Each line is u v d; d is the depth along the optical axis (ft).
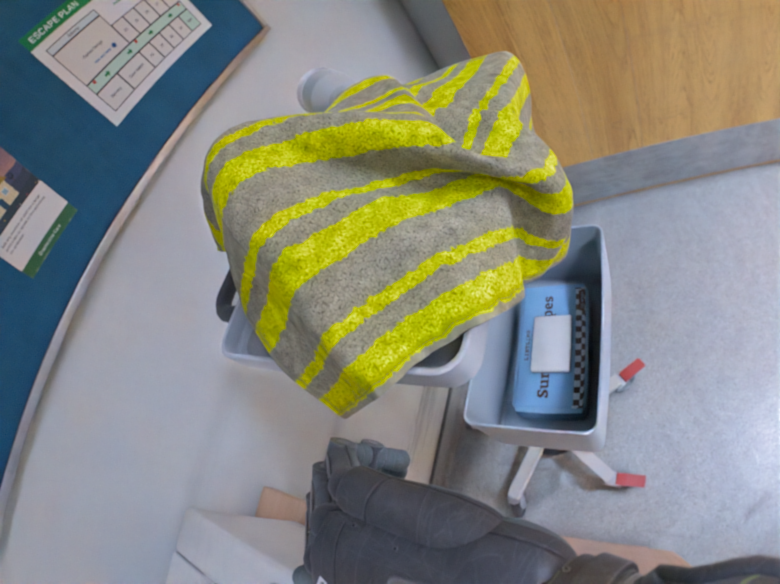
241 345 1.145
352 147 0.730
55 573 1.023
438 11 3.454
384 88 0.954
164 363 1.597
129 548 1.330
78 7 1.072
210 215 0.890
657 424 3.128
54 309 1.158
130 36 1.313
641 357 3.483
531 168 0.781
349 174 0.782
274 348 0.884
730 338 3.075
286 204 0.703
